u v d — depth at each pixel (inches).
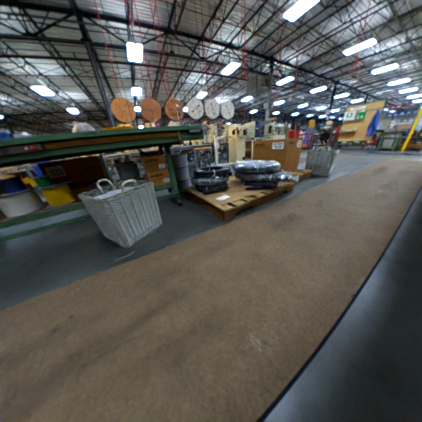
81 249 39.59
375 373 13.13
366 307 19.02
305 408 11.89
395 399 11.32
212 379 14.41
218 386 13.87
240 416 11.88
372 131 188.14
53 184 47.39
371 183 66.75
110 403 13.10
